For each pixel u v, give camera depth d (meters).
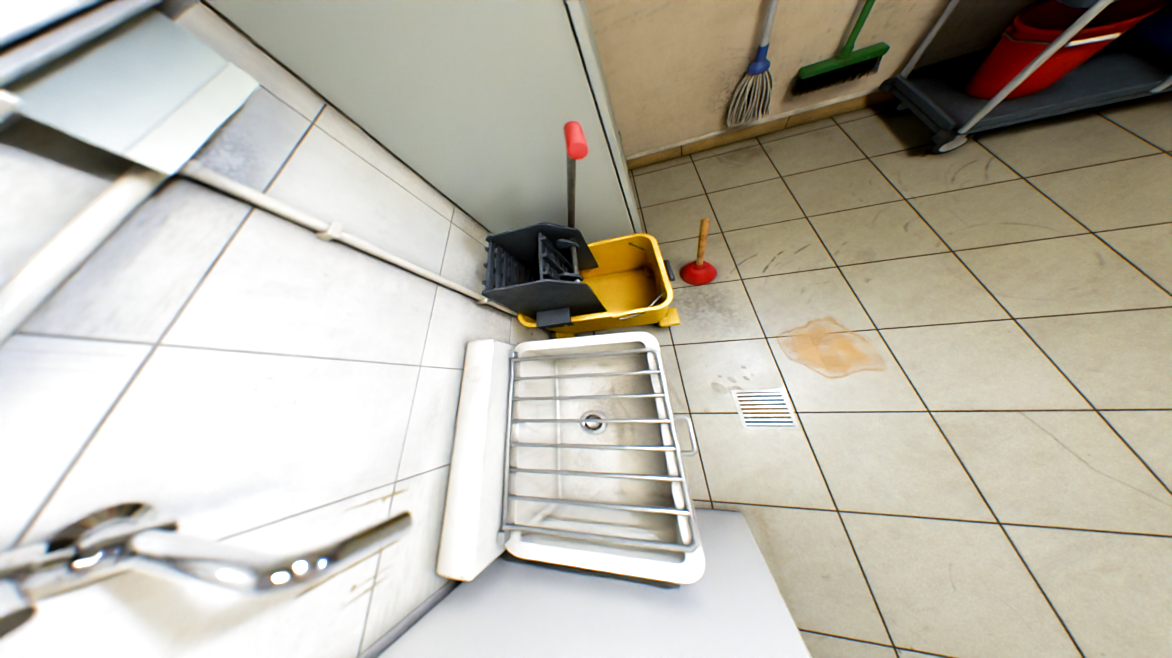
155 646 0.250
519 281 0.886
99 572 0.202
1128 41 0.865
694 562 0.467
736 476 0.823
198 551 0.192
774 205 1.172
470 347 0.699
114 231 0.277
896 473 0.724
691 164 1.421
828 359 0.877
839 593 0.667
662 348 1.057
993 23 0.965
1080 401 0.680
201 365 0.309
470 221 0.854
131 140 0.259
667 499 0.676
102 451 0.247
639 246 0.951
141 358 0.276
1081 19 0.638
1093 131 0.923
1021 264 0.831
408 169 0.663
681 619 0.427
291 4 0.384
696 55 1.028
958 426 0.726
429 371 0.591
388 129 0.568
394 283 0.560
